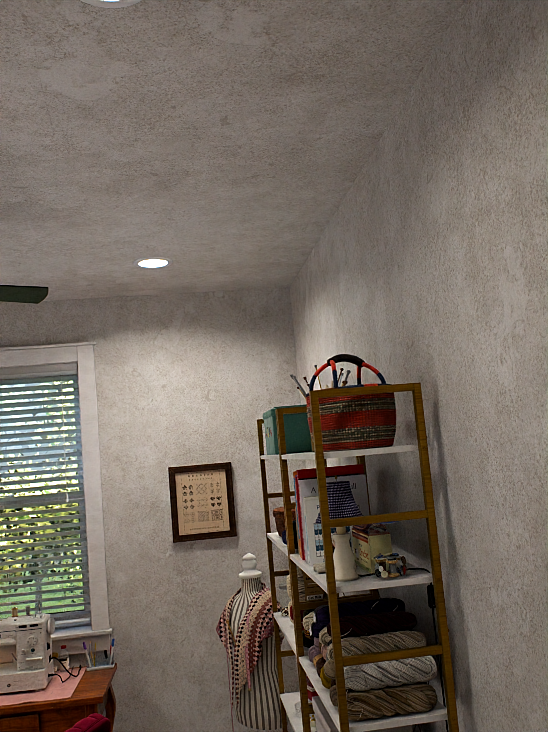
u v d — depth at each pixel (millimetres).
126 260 3323
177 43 1623
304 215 2901
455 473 1803
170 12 1507
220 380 4035
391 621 1910
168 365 4010
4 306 3941
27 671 3320
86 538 3868
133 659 3782
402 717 1782
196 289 4016
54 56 1631
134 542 3861
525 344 1394
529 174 1333
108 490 3880
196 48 1649
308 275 3556
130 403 3956
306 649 2461
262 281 3962
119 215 2714
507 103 1397
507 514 1525
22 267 3290
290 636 2651
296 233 3134
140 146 2137
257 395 4050
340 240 2841
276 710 3303
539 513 1385
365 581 1830
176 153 2207
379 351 2404
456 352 1742
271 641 3361
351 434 1879
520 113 1350
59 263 3278
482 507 1652
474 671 1768
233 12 1526
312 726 2543
